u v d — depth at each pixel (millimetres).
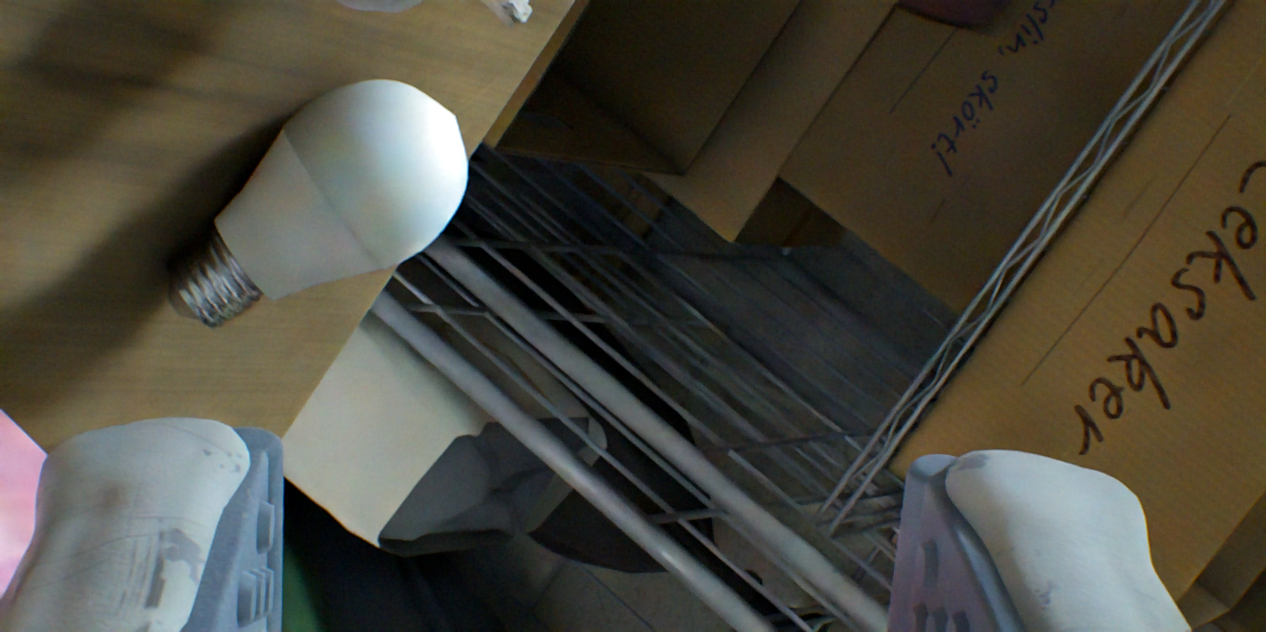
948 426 1775
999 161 2194
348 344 2054
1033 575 121
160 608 112
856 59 2260
